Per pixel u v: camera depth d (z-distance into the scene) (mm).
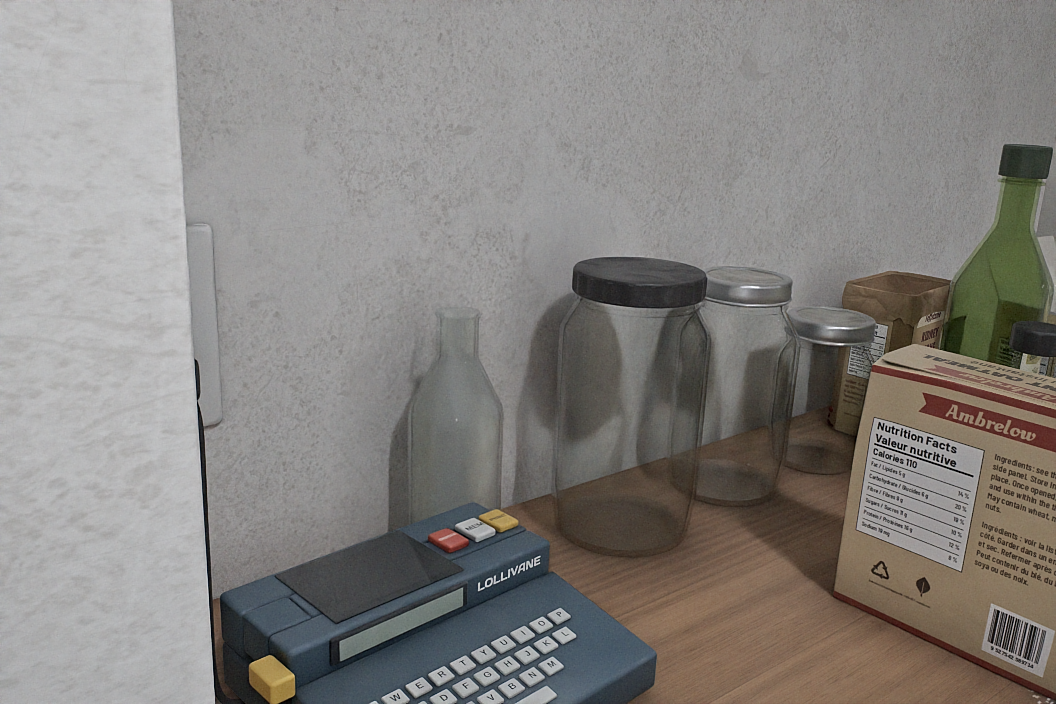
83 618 206
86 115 182
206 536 480
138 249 194
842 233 917
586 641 502
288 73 533
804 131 841
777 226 850
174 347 204
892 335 846
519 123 643
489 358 677
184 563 218
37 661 202
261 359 566
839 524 715
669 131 735
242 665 476
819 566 652
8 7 169
